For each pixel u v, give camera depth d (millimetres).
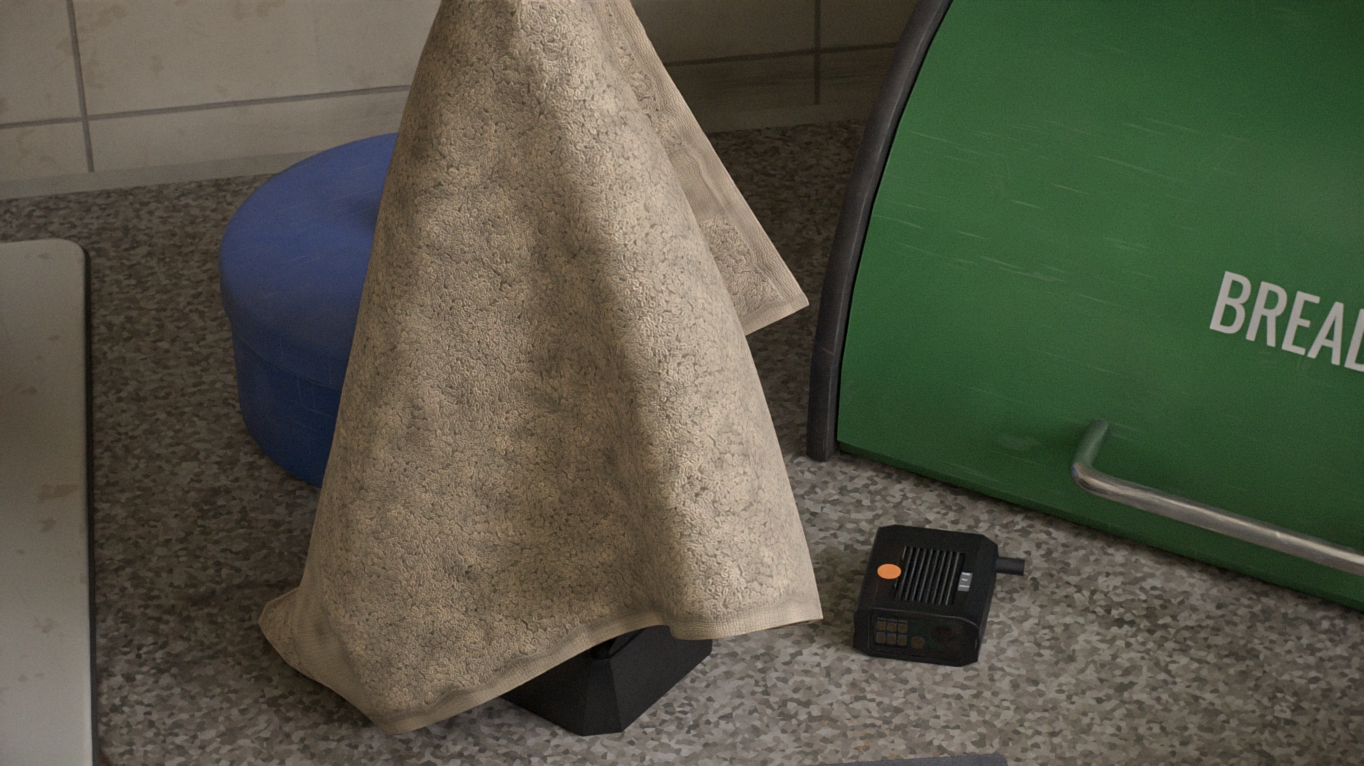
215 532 1161
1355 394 1081
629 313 944
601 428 982
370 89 1352
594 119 936
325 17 1329
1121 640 1103
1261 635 1104
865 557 1143
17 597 1122
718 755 1059
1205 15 1139
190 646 1108
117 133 1345
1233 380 1099
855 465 1188
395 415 1002
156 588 1135
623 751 1062
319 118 1356
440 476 1003
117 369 1245
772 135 1380
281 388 1164
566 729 1071
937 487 1176
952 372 1148
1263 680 1084
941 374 1150
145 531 1161
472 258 971
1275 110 1110
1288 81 1115
